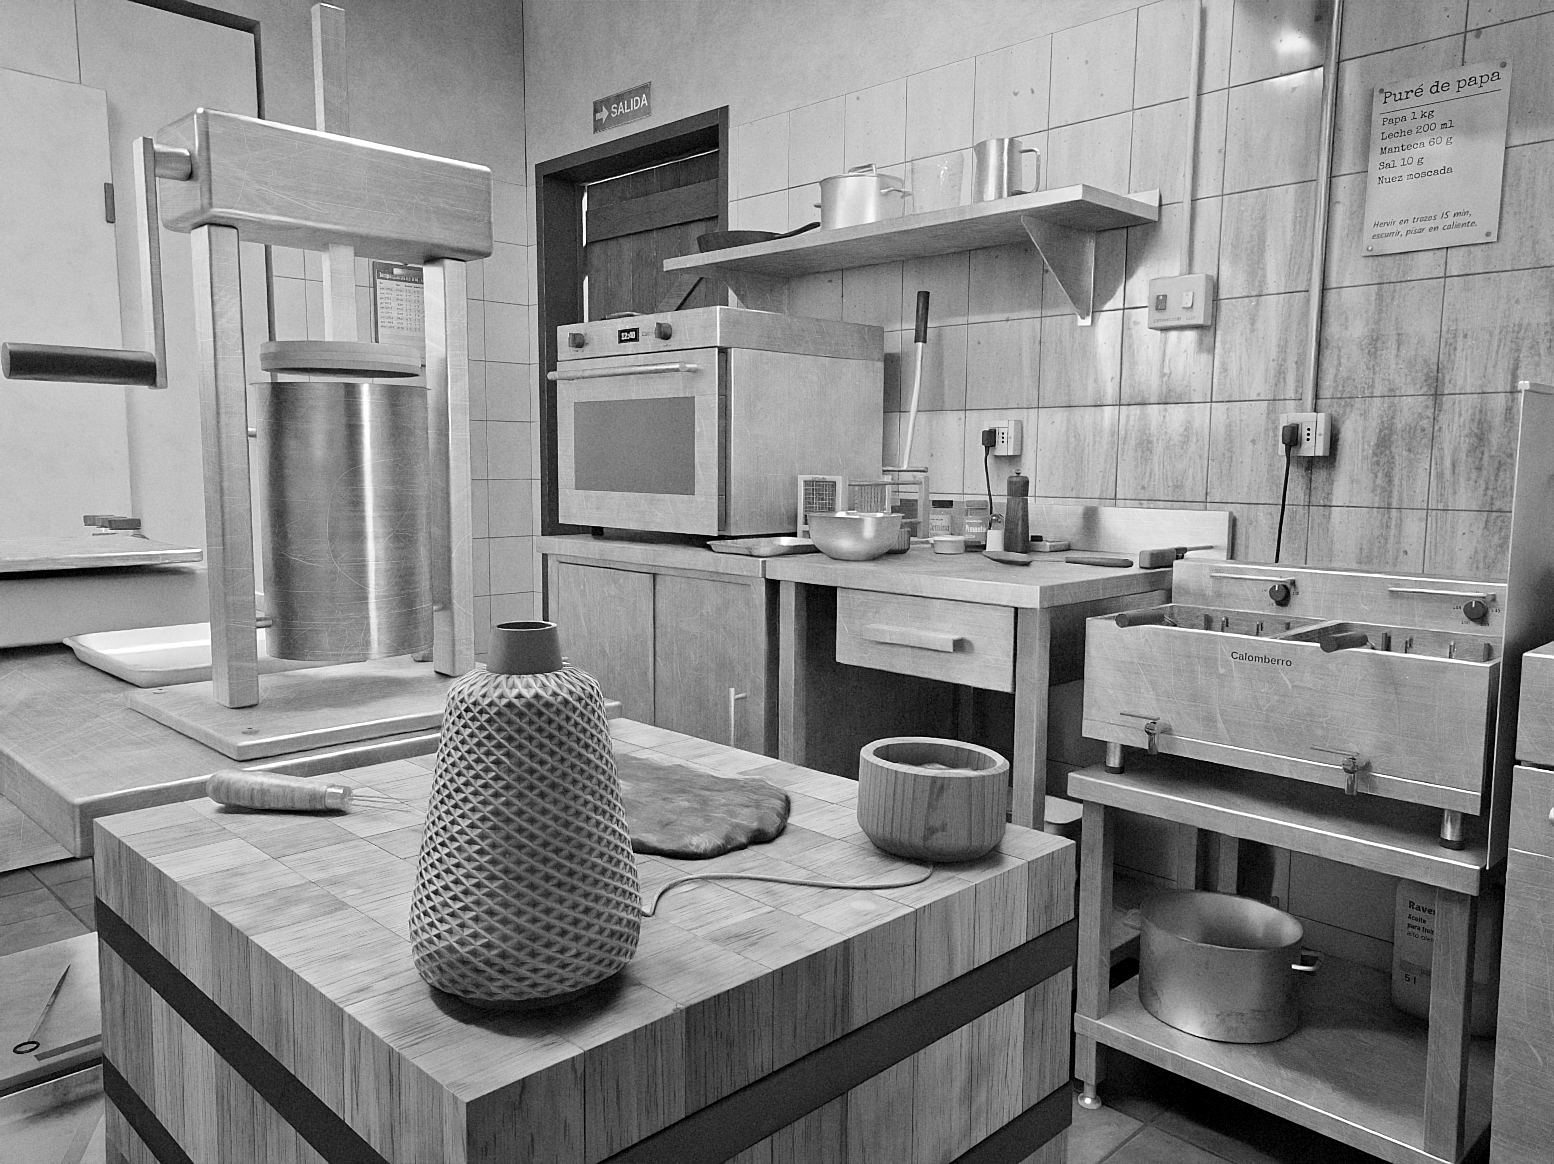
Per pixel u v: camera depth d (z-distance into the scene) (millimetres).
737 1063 499
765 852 661
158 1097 657
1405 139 2083
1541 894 1380
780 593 2325
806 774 823
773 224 3218
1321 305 2211
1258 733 1737
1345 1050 1888
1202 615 2088
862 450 2815
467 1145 408
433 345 1077
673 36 3463
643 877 622
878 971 563
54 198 3025
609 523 2776
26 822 3091
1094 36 2501
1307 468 2246
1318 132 2194
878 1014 565
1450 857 1557
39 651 1307
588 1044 445
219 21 3419
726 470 2533
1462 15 2021
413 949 478
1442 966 1585
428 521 1034
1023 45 2625
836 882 615
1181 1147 1893
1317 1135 1937
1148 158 2432
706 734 2550
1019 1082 661
